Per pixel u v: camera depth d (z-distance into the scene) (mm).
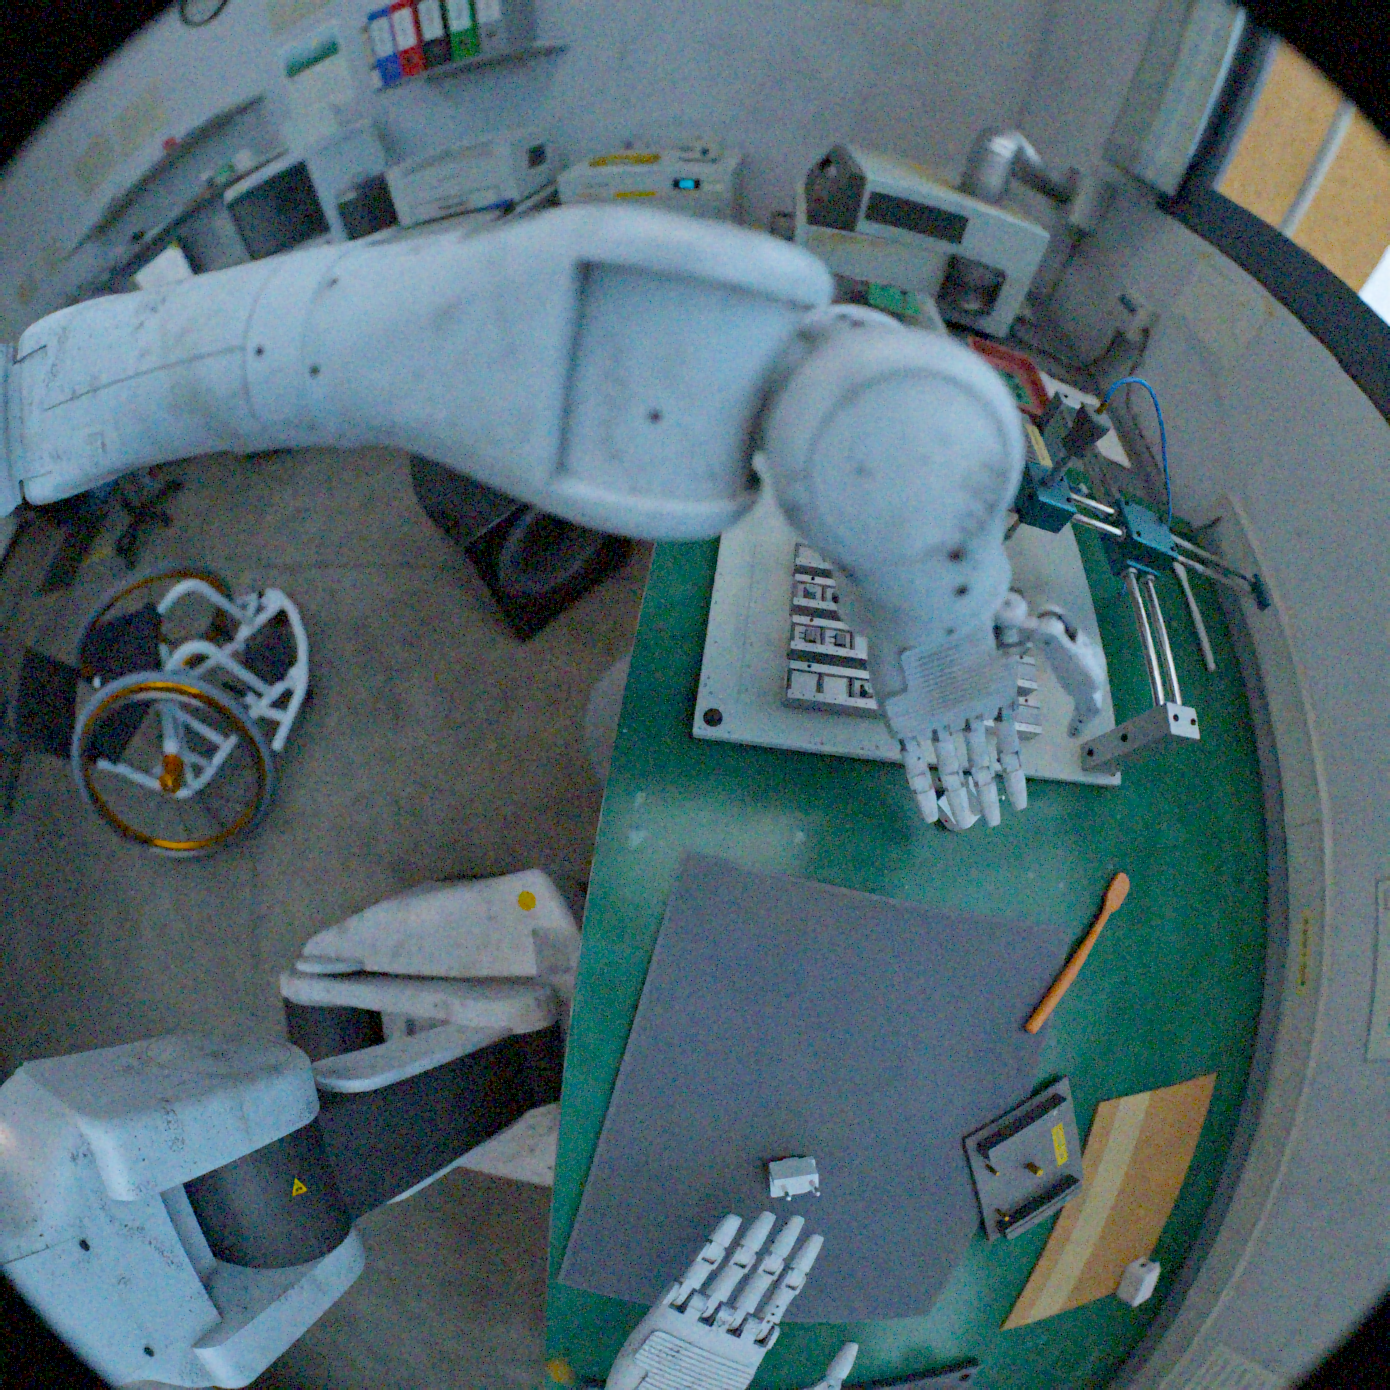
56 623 1306
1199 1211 206
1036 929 343
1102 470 376
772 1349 208
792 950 341
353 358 100
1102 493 358
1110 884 355
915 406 107
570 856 1091
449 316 95
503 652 1249
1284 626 351
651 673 411
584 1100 302
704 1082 307
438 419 118
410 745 1162
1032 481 309
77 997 744
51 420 60
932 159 857
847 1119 296
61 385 54
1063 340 757
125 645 735
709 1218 265
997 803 295
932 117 701
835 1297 231
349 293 88
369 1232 697
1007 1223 236
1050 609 196
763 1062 313
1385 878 175
